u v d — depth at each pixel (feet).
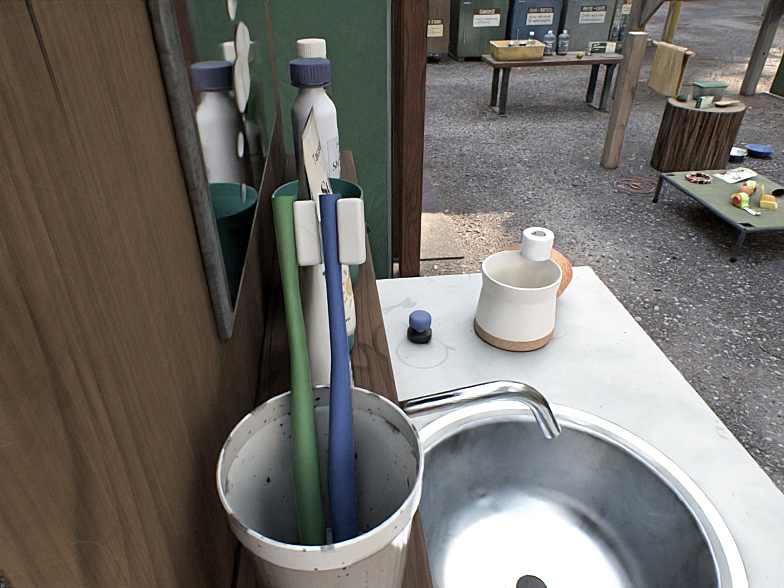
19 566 0.388
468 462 2.272
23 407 0.335
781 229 8.616
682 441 2.133
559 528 2.262
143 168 0.582
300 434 0.734
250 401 1.155
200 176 0.755
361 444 0.820
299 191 1.070
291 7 3.624
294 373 0.732
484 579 2.106
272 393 1.223
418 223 8.098
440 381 2.444
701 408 2.280
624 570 2.084
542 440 2.279
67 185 0.410
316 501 0.747
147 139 0.601
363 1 3.628
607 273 8.657
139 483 0.512
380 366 1.295
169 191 0.671
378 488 0.842
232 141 1.004
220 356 0.895
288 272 0.715
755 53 17.445
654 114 16.266
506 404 2.311
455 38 23.427
